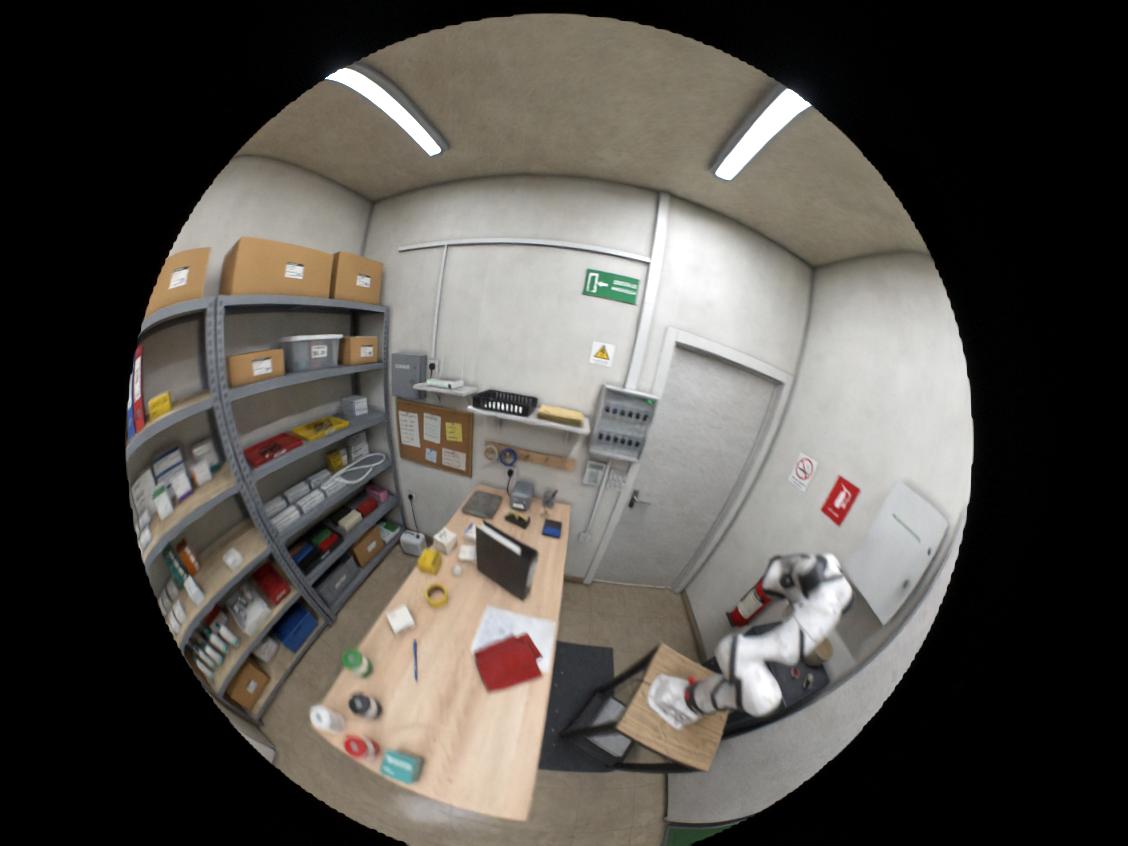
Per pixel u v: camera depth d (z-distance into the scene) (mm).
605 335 1179
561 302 1145
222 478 434
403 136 429
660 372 1193
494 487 1638
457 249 1081
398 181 787
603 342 1194
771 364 1050
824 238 448
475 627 705
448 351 1325
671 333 1106
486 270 1119
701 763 207
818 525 726
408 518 1940
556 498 1597
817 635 211
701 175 566
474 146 607
